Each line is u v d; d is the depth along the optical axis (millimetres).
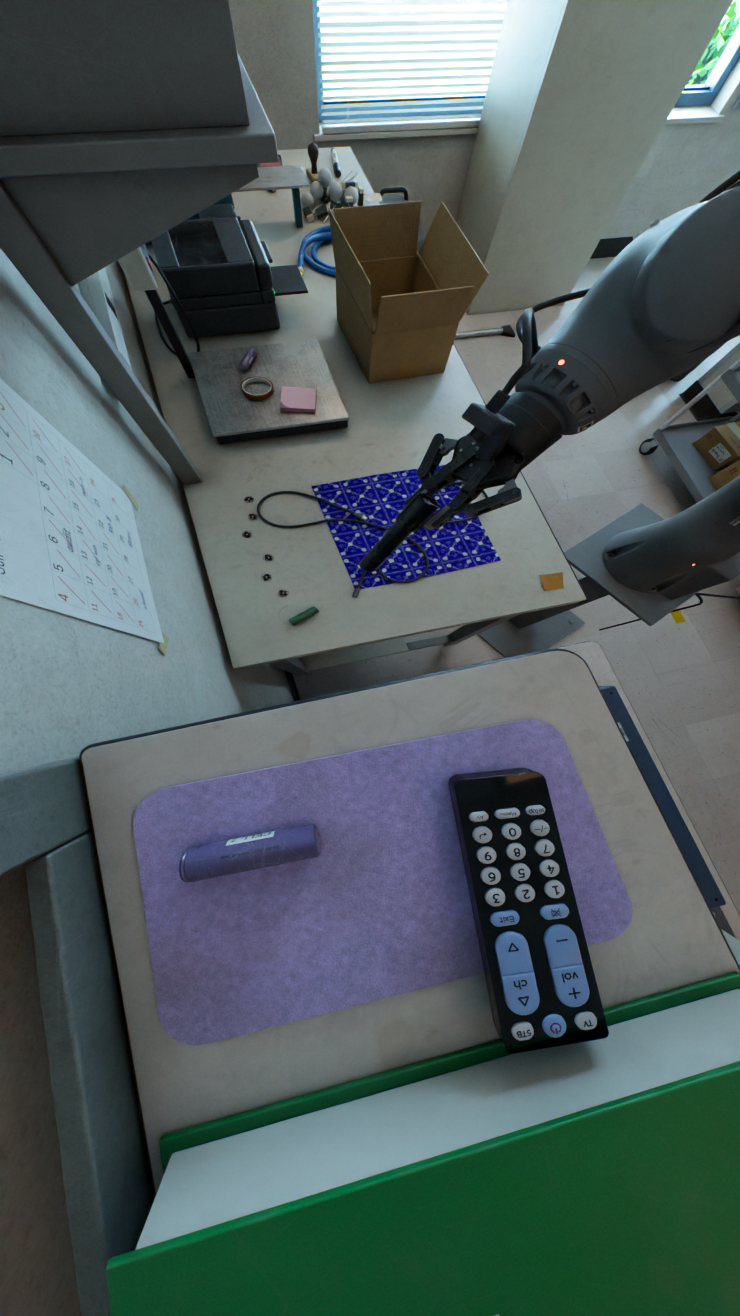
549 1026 166
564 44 1298
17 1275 158
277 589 777
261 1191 144
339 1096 171
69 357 513
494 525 844
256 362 868
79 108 321
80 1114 148
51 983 158
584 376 325
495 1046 179
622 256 295
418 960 187
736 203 240
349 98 1558
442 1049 180
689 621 1789
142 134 338
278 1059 176
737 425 1769
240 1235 131
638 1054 168
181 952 182
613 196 1774
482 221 1869
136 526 540
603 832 209
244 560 789
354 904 191
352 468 862
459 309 781
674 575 888
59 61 297
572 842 205
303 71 1469
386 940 188
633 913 200
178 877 190
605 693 655
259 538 804
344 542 810
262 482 839
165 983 179
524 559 827
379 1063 177
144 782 203
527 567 822
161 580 567
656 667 1721
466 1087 167
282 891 191
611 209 1826
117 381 557
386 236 823
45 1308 163
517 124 1520
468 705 223
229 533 803
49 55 294
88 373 560
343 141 1676
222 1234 131
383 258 860
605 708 227
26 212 374
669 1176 142
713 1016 179
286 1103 170
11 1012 187
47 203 371
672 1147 144
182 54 305
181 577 662
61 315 458
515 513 856
